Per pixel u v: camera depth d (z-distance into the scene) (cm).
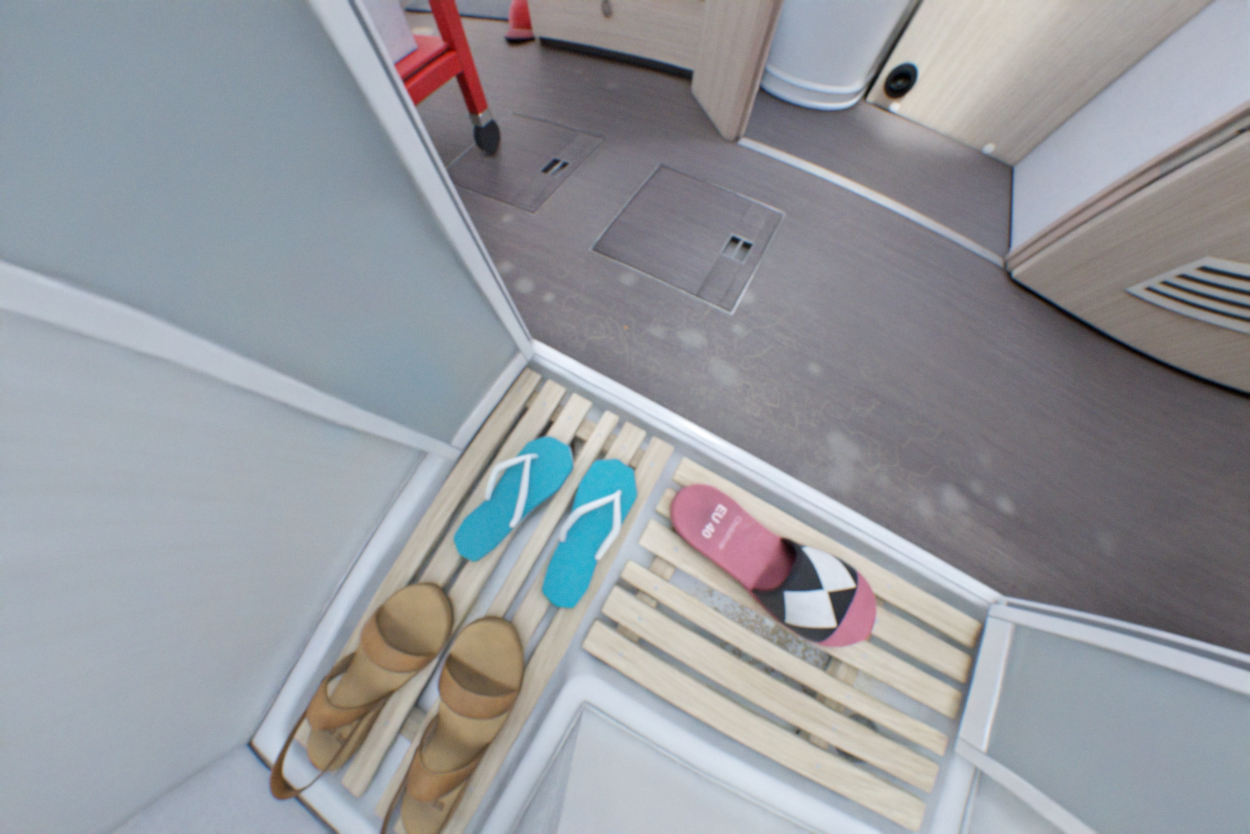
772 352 52.1
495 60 81.9
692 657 33.1
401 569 35.6
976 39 56.0
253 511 21.7
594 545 35.2
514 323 34.3
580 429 41.7
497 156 67.4
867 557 39.0
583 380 41.6
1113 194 42.0
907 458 46.9
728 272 57.0
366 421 23.4
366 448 30.3
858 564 35.5
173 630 18.8
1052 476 45.7
